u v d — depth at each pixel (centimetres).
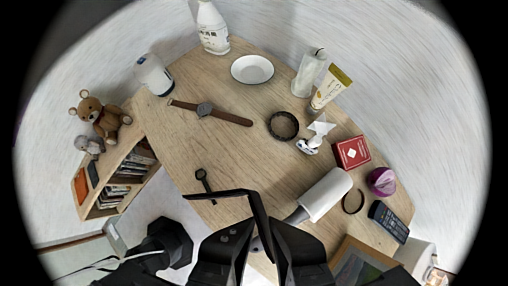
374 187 19.7
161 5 28.6
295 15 19.1
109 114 35.2
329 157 25.2
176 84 30.2
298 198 21.2
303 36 22.3
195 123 27.2
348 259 17.0
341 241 20.7
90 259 48.5
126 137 42.1
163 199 38.1
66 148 29.5
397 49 10.3
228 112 27.7
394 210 21.4
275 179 24.3
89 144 33.9
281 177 24.4
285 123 27.0
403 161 21.0
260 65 29.8
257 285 30.9
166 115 27.9
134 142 42.4
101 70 29.1
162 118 27.7
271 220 10.5
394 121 18.6
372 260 13.9
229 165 25.0
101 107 31.2
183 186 23.9
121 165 46.9
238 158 25.3
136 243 33.3
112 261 12.6
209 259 5.0
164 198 38.2
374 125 23.9
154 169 68.0
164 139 26.4
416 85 10.9
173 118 27.6
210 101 28.5
